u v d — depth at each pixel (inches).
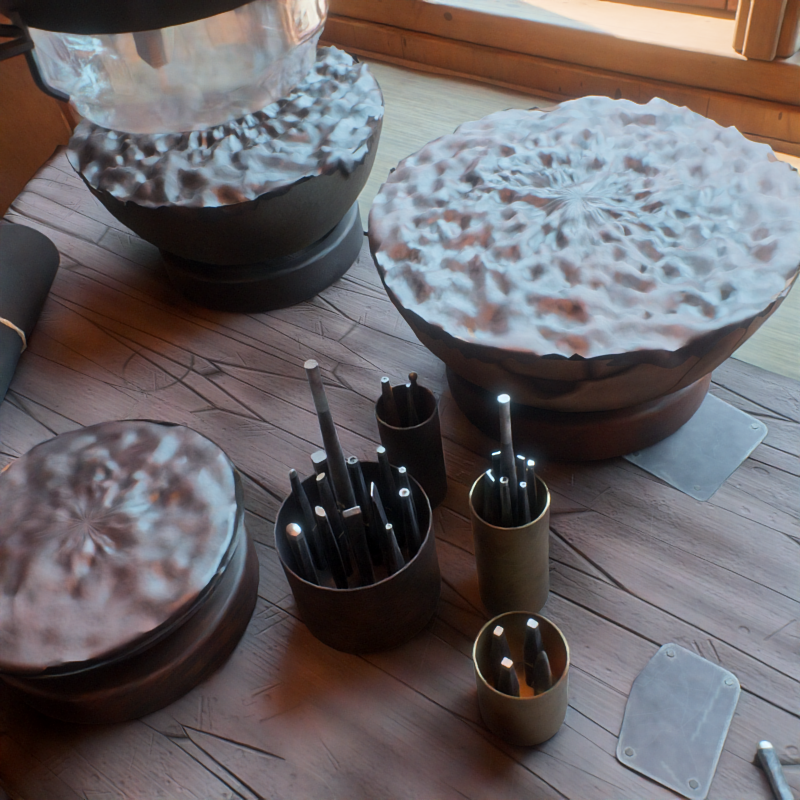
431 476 22.44
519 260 21.35
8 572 19.69
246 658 21.09
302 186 25.64
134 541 19.84
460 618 21.19
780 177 22.65
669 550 21.85
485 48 38.39
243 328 29.33
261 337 28.93
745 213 21.64
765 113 32.87
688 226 21.44
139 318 30.30
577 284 20.53
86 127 28.91
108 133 28.16
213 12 11.40
